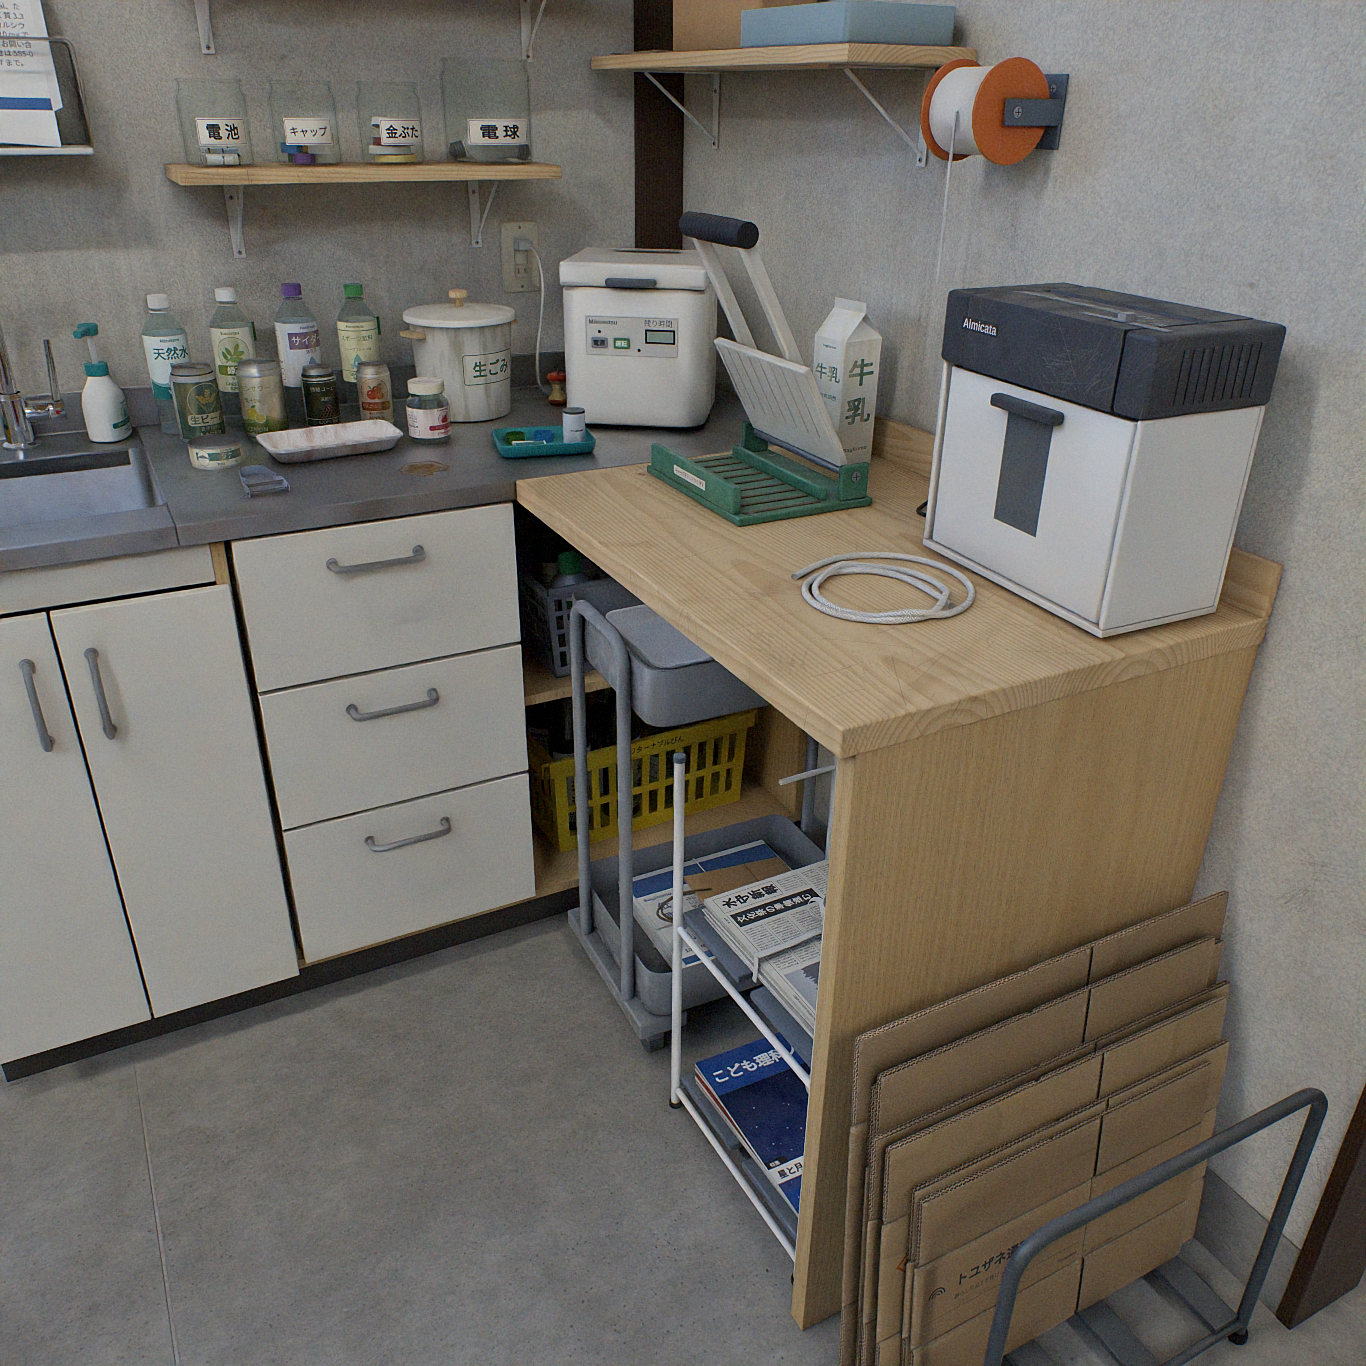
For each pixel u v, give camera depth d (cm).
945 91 136.1
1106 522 114.2
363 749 172.0
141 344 186.1
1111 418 111.1
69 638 146.2
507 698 180.1
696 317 182.2
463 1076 177.2
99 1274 146.9
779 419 161.6
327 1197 157.5
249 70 177.6
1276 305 116.9
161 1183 159.2
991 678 110.5
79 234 176.1
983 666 112.8
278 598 156.6
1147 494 111.7
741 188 199.5
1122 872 132.4
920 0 152.4
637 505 155.8
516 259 207.8
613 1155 164.3
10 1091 173.5
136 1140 165.7
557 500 157.3
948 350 129.8
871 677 110.3
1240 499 117.9
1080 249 137.4
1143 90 125.4
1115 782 124.5
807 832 204.7
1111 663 115.0
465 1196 157.9
